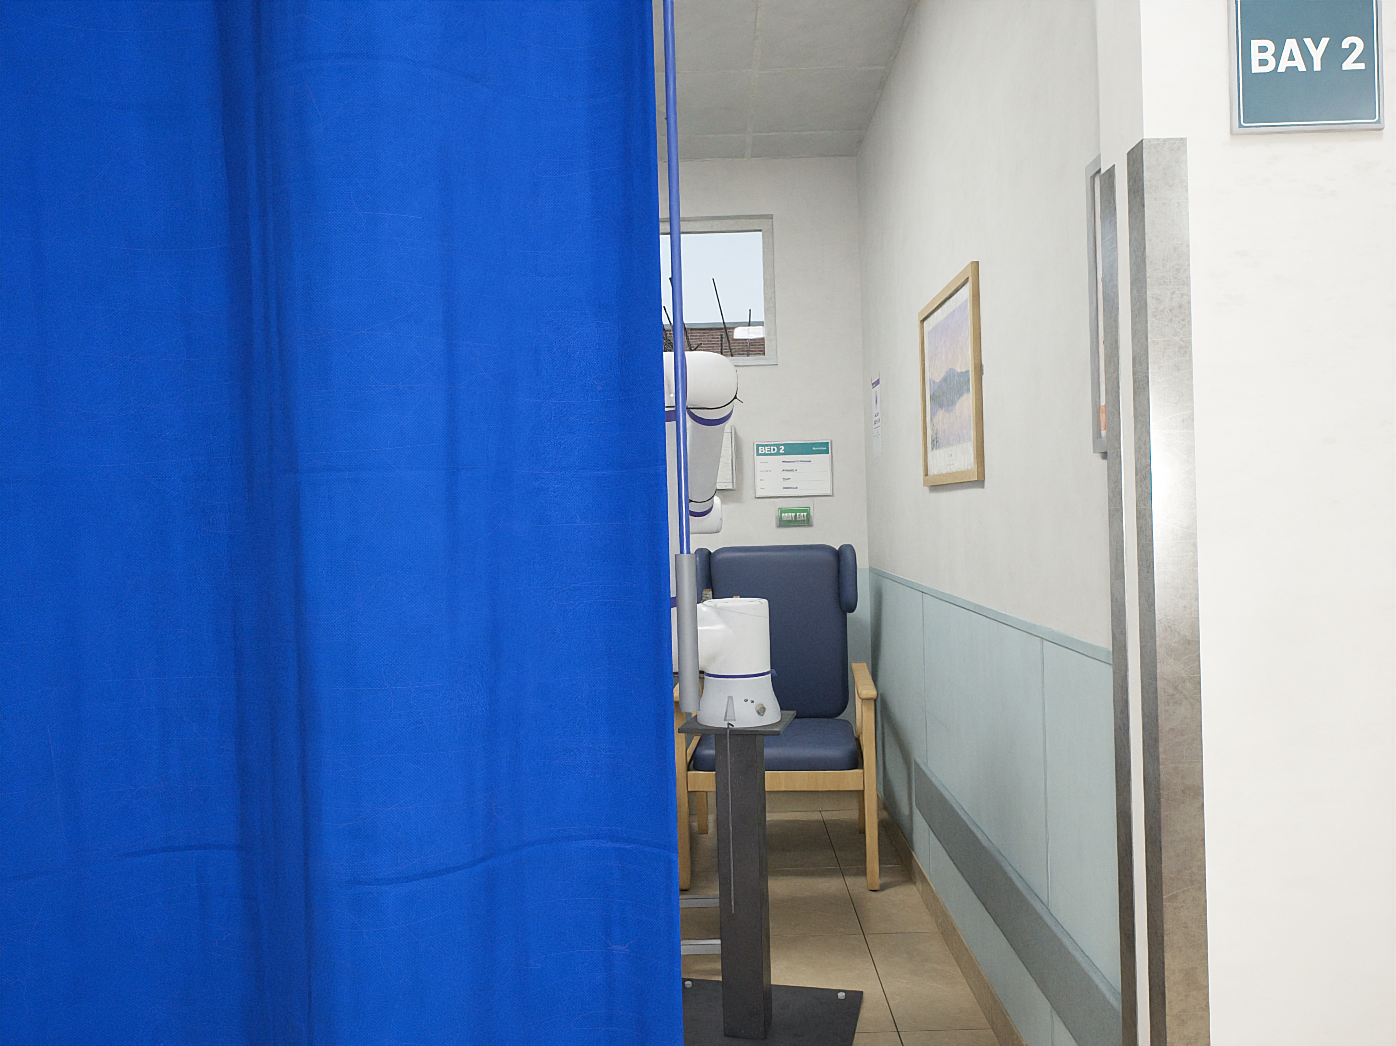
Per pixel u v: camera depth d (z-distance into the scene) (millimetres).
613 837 1207
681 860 3604
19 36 1144
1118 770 1205
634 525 1186
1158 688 1091
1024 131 2137
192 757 1216
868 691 3521
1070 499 1928
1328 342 1089
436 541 1108
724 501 4513
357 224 1085
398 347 1092
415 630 1094
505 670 1173
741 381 4507
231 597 1203
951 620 2940
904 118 3402
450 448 1120
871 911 3382
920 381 3178
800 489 4498
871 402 4286
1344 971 1095
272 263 1126
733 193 4500
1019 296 2205
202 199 1202
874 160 4026
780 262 4502
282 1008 1165
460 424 1129
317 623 1090
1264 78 1078
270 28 1115
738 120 4052
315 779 1094
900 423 3642
